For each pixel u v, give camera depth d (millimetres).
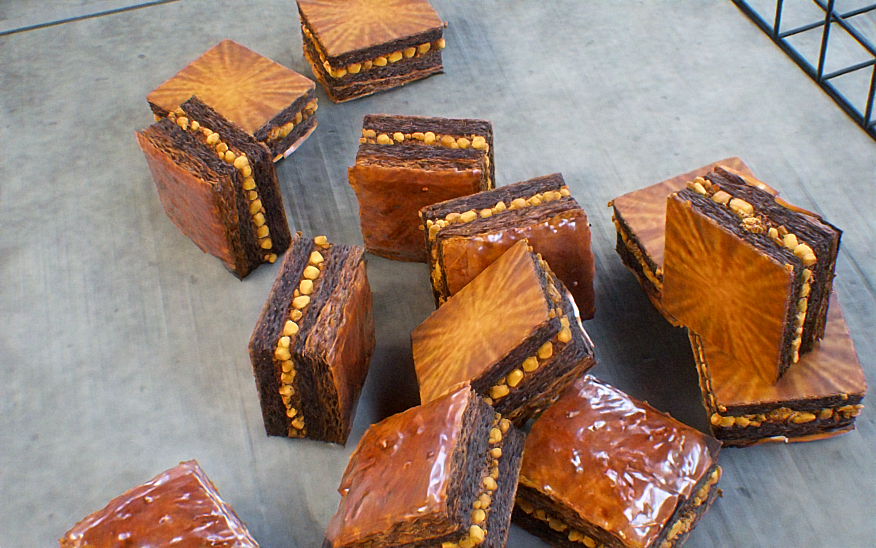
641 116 652
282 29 722
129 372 559
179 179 561
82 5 751
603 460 471
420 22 662
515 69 685
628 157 632
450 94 674
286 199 627
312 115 643
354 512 460
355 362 513
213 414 541
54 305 589
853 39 684
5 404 552
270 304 504
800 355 492
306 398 507
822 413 494
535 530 490
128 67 708
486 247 519
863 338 546
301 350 490
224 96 629
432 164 550
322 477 516
